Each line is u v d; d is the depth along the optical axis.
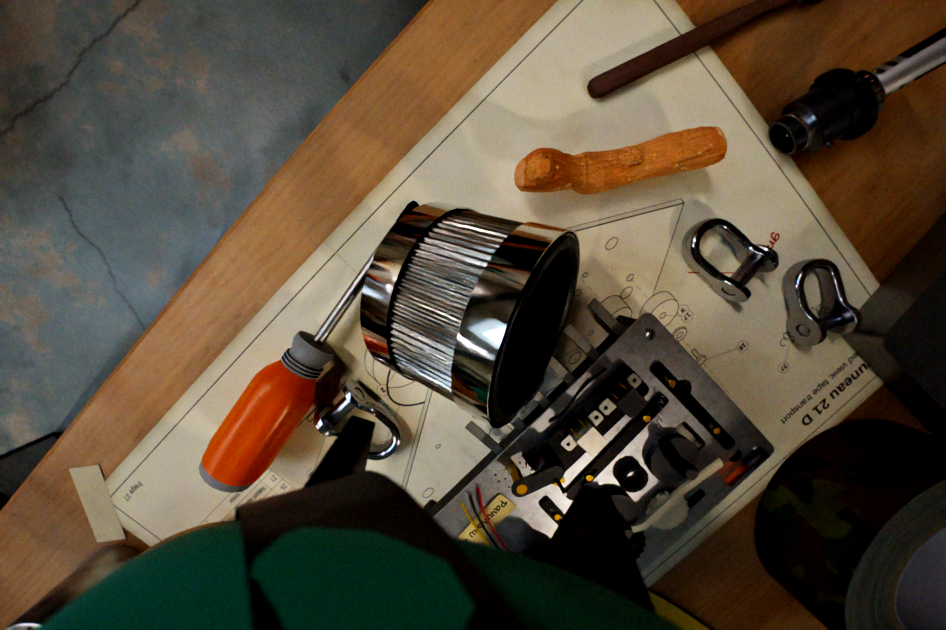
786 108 0.157
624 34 0.157
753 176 0.170
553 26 0.155
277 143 0.931
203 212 0.951
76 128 0.899
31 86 0.877
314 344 0.155
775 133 0.165
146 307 0.985
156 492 0.183
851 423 0.194
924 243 0.177
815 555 0.169
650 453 0.163
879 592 0.156
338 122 0.158
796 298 0.172
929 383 0.194
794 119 0.150
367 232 0.166
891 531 0.150
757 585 0.213
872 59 0.164
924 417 0.195
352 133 0.159
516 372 0.141
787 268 0.179
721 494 0.171
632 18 0.156
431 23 0.153
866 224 0.178
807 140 0.151
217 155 0.928
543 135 0.163
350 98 0.157
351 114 0.158
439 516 0.165
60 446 0.177
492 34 0.155
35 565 0.188
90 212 0.935
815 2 0.159
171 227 0.953
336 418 0.167
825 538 0.166
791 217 0.175
